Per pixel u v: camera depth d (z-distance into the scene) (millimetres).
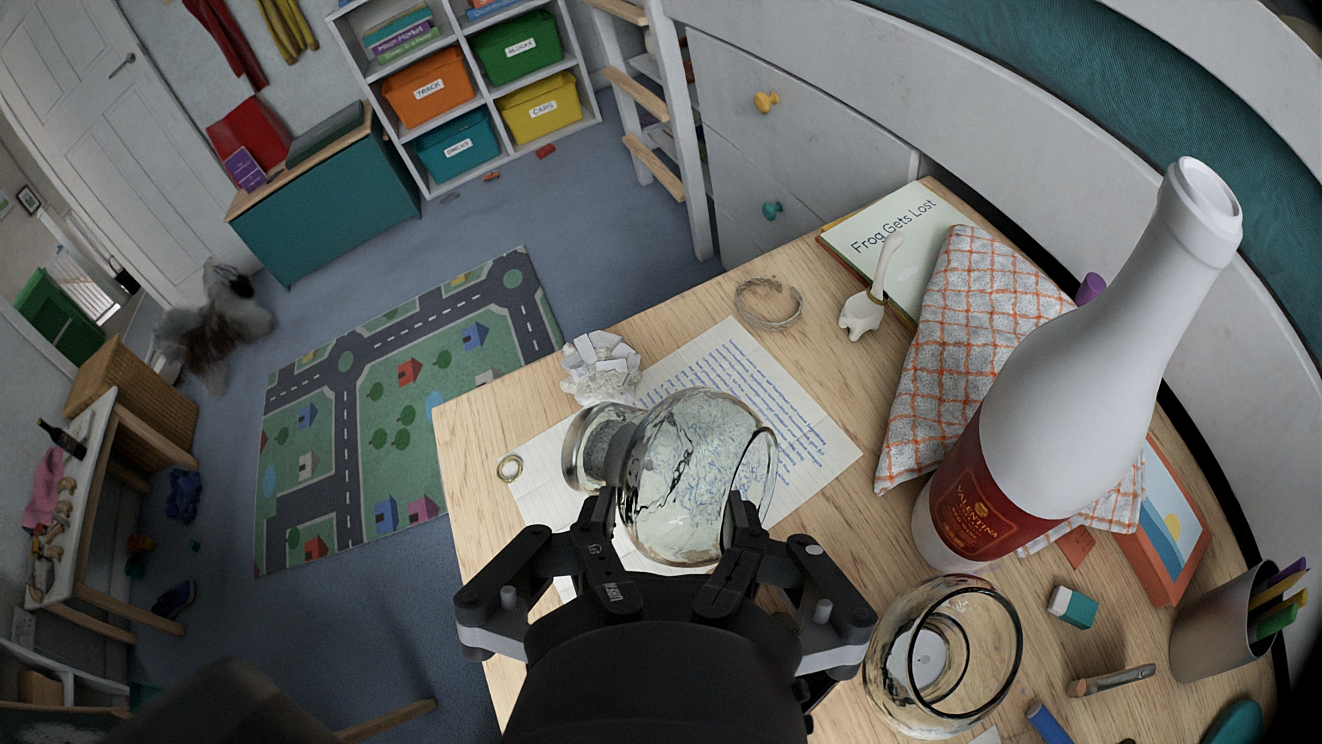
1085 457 110
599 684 83
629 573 159
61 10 1001
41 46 1035
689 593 144
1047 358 130
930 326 310
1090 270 259
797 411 352
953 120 361
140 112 1497
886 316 375
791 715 77
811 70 545
